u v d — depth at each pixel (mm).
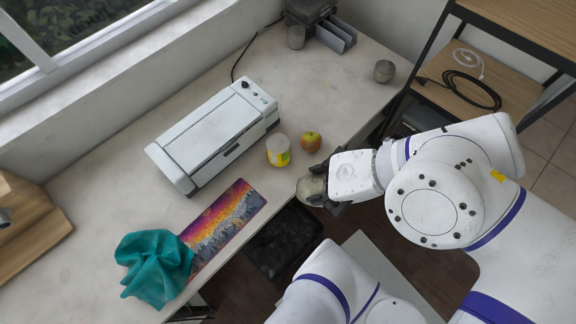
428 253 1574
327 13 1222
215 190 946
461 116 962
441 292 1487
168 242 817
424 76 1041
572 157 1830
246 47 1225
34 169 925
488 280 311
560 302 266
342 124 1058
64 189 950
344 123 1060
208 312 1315
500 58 1078
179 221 900
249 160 994
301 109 1089
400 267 1542
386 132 1382
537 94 1002
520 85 1020
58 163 973
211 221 898
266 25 1291
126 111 1039
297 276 715
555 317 262
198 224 894
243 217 903
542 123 1946
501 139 374
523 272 290
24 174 911
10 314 788
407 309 659
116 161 996
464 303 317
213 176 931
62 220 888
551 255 281
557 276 276
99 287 817
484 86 1011
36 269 839
